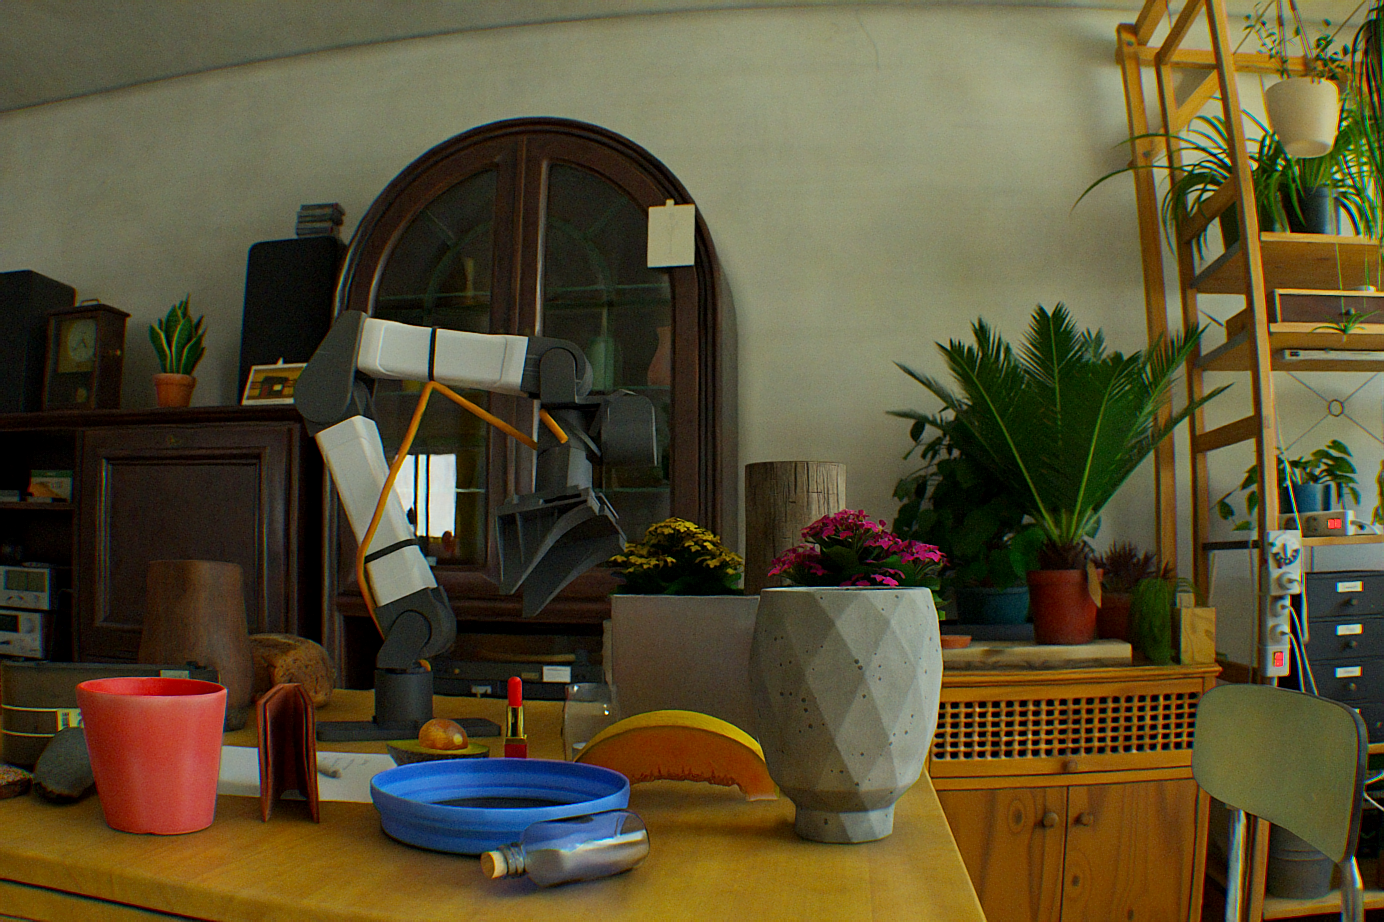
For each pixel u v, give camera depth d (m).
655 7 2.943
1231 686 1.052
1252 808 0.980
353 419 1.105
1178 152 2.592
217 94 3.143
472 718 1.172
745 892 0.584
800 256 2.870
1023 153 2.828
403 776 0.762
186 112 3.152
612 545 1.084
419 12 2.906
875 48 2.904
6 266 3.192
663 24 2.982
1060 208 2.802
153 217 3.126
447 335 1.122
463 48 3.048
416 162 2.568
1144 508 2.702
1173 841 2.019
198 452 2.526
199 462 2.538
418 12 2.905
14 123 3.252
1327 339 2.137
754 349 2.860
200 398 3.039
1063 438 2.143
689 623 1.072
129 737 0.608
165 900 0.531
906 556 0.874
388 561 1.097
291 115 3.097
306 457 2.567
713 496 2.410
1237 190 2.135
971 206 2.831
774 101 2.921
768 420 2.837
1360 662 2.006
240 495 2.522
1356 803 0.728
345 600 2.478
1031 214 2.810
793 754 0.684
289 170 3.077
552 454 1.093
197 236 3.096
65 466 3.058
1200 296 2.736
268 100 3.114
